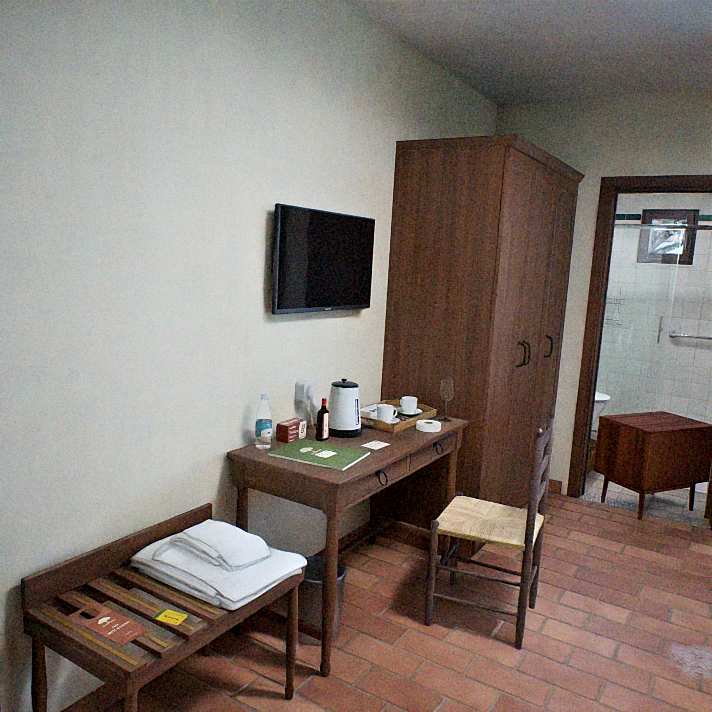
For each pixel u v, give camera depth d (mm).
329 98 2713
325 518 3113
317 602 2459
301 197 2637
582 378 4175
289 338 2688
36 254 1704
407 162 3208
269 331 2571
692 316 6063
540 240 3515
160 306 2083
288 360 2702
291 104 2509
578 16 2735
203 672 2303
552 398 4198
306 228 2593
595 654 2545
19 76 1608
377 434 2776
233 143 2269
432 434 2825
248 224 2387
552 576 3167
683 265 6056
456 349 3165
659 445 3849
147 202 1987
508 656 2497
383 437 2734
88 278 1846
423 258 3212
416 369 3296
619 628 2736
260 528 2684
